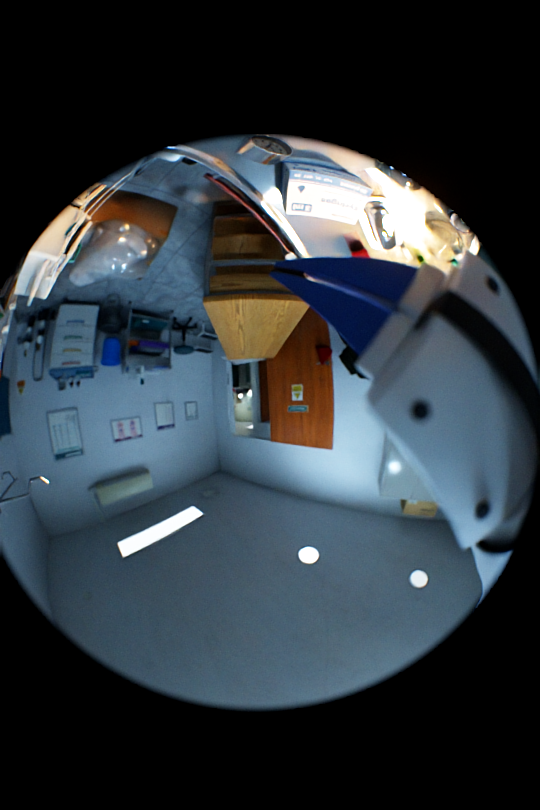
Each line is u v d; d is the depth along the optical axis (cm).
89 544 100.5
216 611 71.6
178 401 258.2
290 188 8.9
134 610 52.9
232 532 164.7
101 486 147.6
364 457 168.2
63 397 114.6
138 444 204.7
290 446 229.7
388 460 123.1
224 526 174.8
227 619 65.4
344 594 75.2
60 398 111.2
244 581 101.7
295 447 224.9
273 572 110.0
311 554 124.8
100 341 145.2
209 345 301.8
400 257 22.4
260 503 221.4
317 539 143.4
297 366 193.4
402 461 114.4
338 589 81.5
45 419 94.7
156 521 172.9
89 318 102.2
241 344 115.4
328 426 179.3
